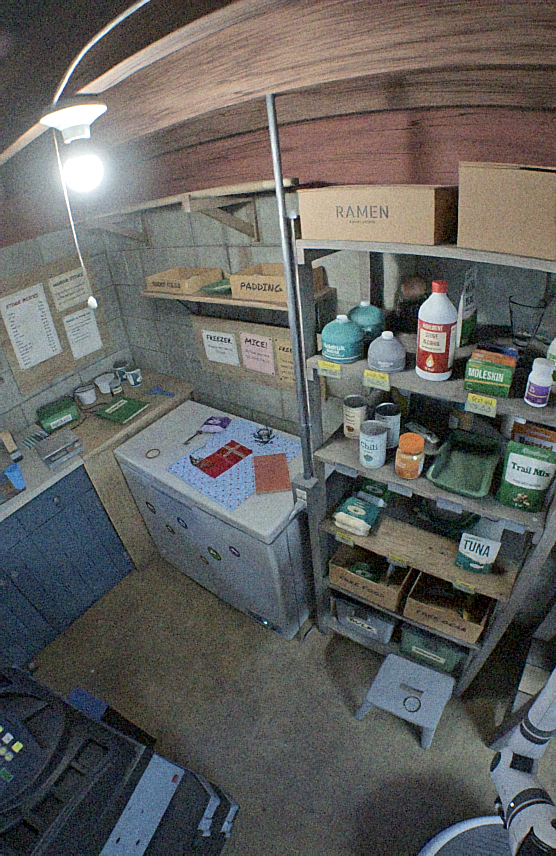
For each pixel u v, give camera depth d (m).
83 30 0.368
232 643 1.775
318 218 0.800
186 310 1.936
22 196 1.600
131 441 1.841
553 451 0.782
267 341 1.675
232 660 1.696
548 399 0.753
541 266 0.584
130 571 2.179
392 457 1.115
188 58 0.717
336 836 0.992
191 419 1.960
